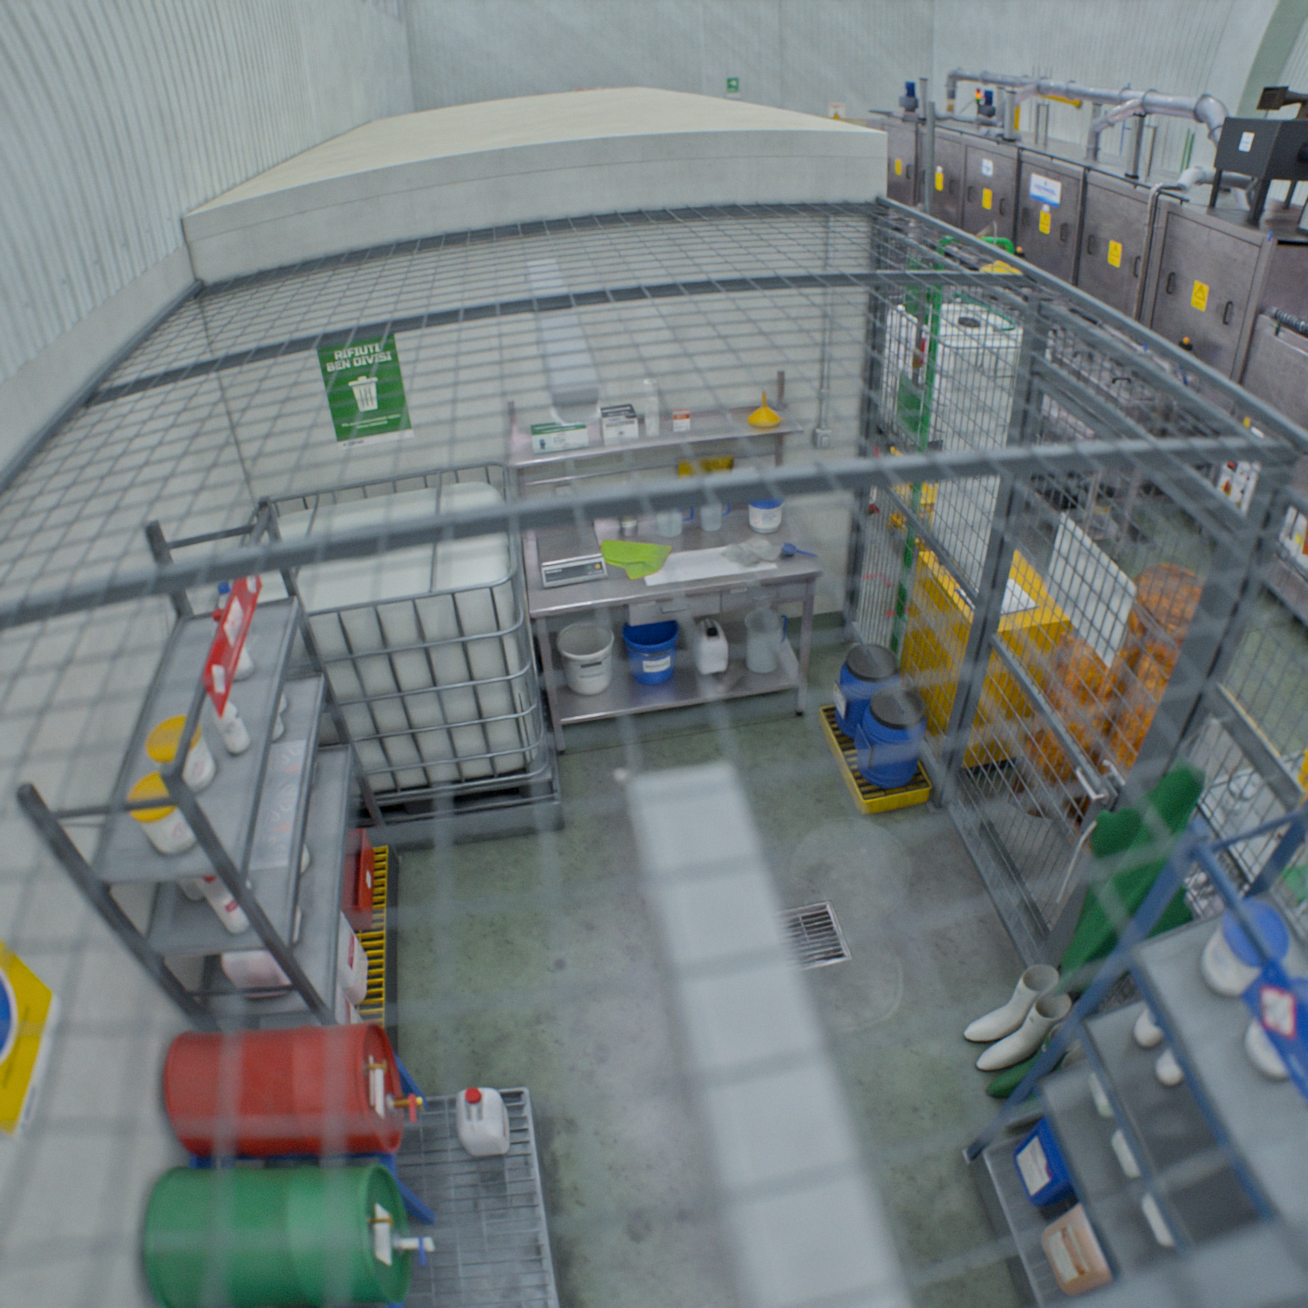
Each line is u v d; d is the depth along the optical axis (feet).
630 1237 8.061
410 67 38.985
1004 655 9.940
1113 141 30.072
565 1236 8.082
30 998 4.863
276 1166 8.100
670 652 13.596
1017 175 21.680
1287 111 21.621
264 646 8.555
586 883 11.921
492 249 10.603
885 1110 9.047
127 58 7.436
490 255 10.651
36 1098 4.613
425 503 11.814
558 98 22.407
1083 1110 6.477
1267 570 3.620
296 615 9.064
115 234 7.391
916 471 4.523
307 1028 6.858
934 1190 8.179
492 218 10.328
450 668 10.714
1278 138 13.799
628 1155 8.850
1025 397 8.372
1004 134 24.069
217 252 9.737
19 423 5.700
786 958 2.453
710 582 12.238
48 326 6.127
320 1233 5.253
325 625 10.025
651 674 13.745
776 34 40.877
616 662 14.425
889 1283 1.677
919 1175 8.351
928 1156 8.520
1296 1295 1.441
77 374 6.732
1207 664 6.184
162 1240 1.634
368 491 12.512
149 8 8.039
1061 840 11.881
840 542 3.901
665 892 2.476
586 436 11.857
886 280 7.400
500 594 10.370
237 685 8.084
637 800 2.781
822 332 12.159
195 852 6.440
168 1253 5.043
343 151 13.716
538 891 11.845
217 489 10.675
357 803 11.834
